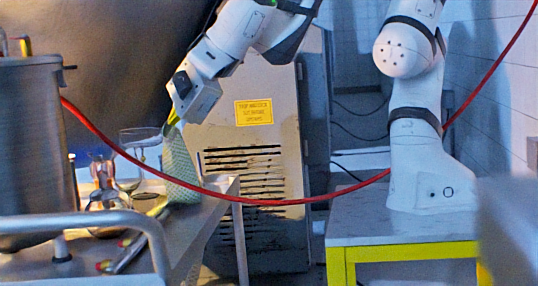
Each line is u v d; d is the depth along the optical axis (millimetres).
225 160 2041
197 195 1479
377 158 5282
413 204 1418
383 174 1593
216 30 1300
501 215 287
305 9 1370
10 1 1665
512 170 2698
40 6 1679
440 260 2893
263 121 2017
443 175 1417
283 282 2162
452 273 2732
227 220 2133
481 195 326
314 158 2159
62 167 1166
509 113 2688
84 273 1133
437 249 1277
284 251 2099
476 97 3320
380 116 7823
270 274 2234
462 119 3747
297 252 2100
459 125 3851
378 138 6250
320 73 2105
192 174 1453
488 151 3124
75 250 1266
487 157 3154
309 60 2097
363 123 7329
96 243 1303
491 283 1726
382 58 1325
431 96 1420
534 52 2294
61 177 1162
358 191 1645
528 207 277
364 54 10754
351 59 10769
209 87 1323
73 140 1984
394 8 1357
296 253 2101
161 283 1037
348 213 1452
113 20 1766
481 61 3151
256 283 2169
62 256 1201
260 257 2103
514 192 302
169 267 1036
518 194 299
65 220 946
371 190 1647
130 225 954
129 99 1962
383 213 1434
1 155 1072
